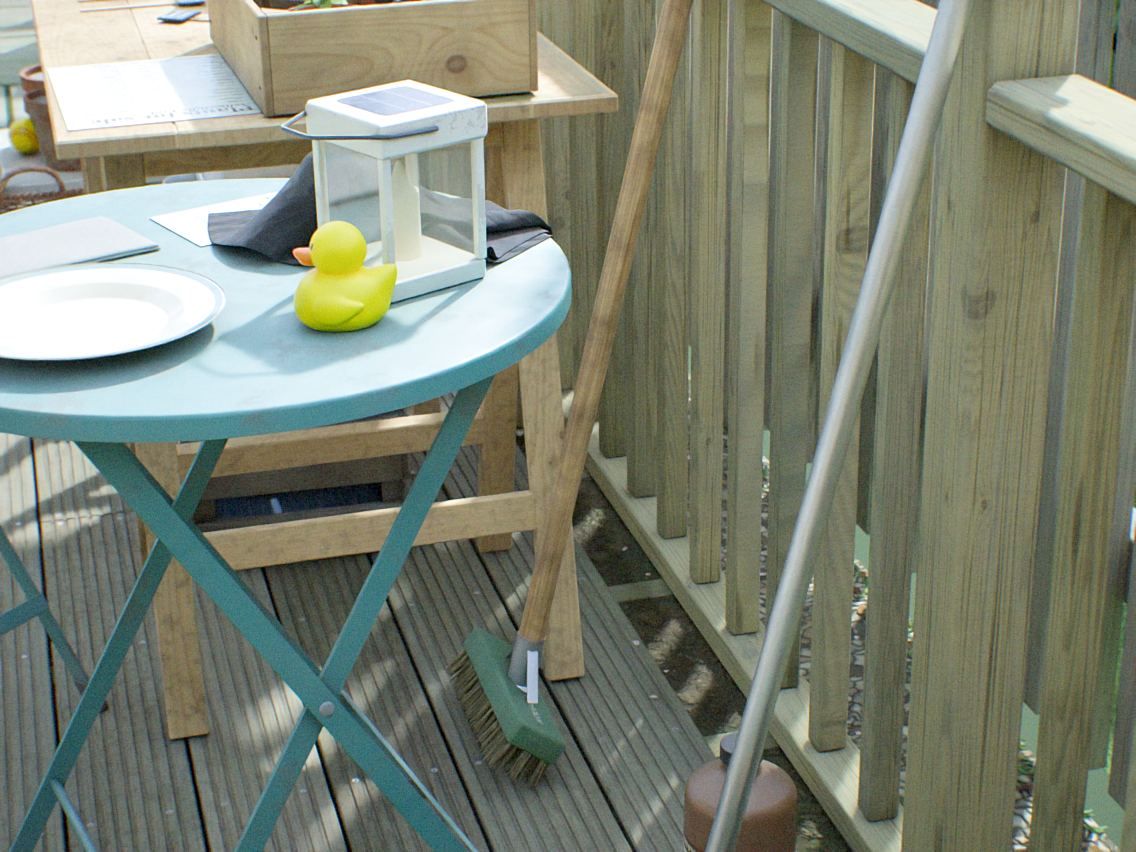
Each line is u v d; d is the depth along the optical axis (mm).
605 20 2567
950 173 1593
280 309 1642
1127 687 2091
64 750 2025
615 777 2300
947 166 1596
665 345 2470
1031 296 1595
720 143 2249
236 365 1529
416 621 2640
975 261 1573
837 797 2039
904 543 1881
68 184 3901
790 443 2116
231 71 2353
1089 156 1375
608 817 2224
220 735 2395
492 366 1554
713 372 2355
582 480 3102
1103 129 1381
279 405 1457
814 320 2865
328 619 2649
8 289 1647
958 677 1718
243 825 2222
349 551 2396
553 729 2278
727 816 1685
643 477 2678
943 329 1640
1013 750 1763
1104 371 1463
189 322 1570
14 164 4013
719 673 2563
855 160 1867
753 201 2142
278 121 2147
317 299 1571
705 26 2194
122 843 2194
